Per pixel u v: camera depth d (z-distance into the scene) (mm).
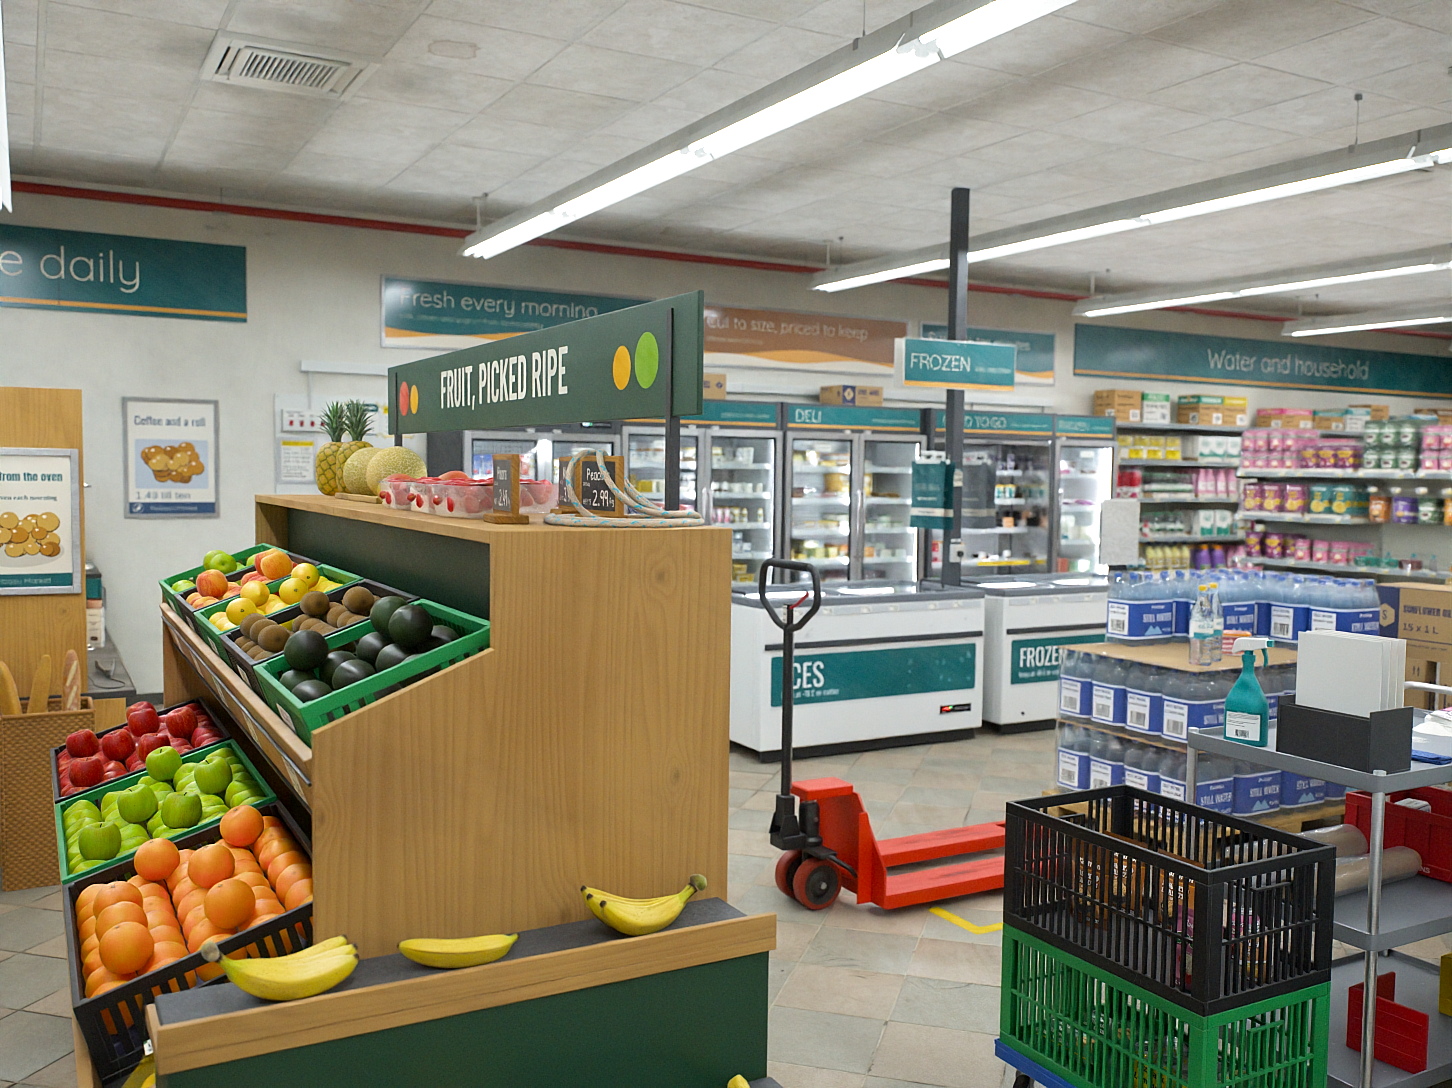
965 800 5913
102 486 7739
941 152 6602
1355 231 8591
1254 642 3148
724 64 5194
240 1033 1514
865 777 6328
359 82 5420
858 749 6868
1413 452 9080
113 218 7677
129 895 2112
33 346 7514
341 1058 1580
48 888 4538
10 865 4497
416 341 8605
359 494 3254
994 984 3796
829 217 8311
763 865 4902
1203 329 12357
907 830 5406
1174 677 5146
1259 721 3138
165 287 7827
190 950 2004
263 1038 1528
